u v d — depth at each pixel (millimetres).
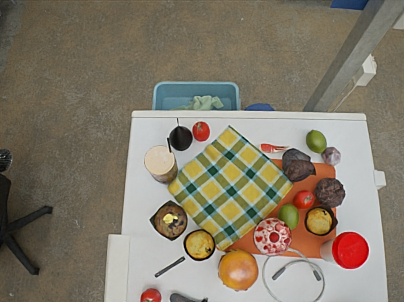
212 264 810
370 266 791
